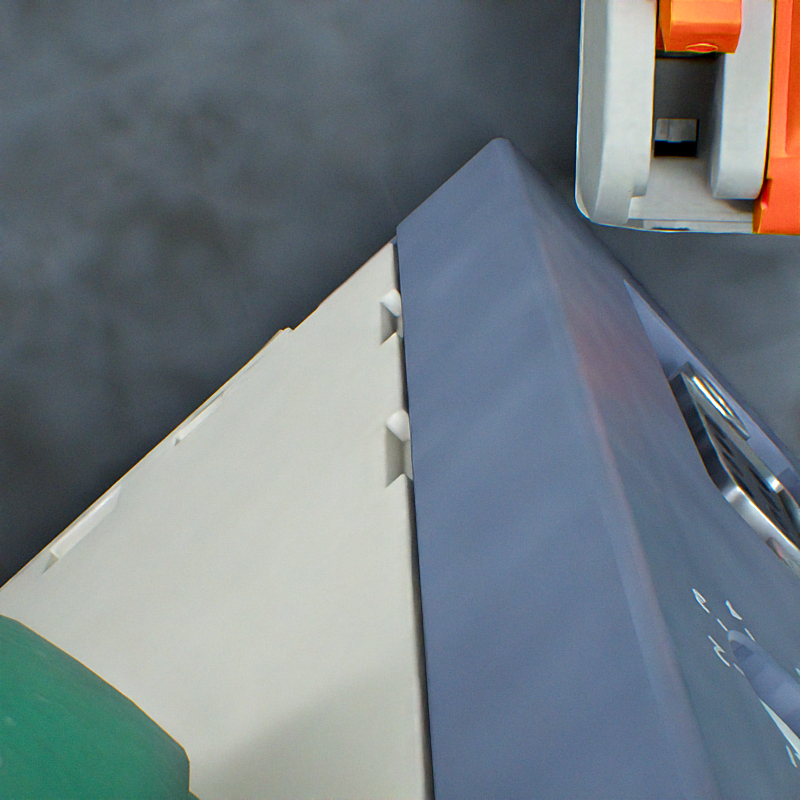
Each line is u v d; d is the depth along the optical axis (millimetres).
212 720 79
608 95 107
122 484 123
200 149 123
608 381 83
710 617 64
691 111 112
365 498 86
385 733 65
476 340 91
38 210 125
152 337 126
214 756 76
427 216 117
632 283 118
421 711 65
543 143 122
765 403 125
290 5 121
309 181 123
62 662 56
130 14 121
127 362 127
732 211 115
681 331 122
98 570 111
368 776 64
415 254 112
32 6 122
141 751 55
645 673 55
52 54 122
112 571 109
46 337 127
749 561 79
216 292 125
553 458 73
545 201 111
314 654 76
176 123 123
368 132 122
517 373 83
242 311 126
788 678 69
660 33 107
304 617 80
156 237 125
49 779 51
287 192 124
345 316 113
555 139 122
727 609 68
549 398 78
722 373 125
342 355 107
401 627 71
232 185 124
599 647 59
